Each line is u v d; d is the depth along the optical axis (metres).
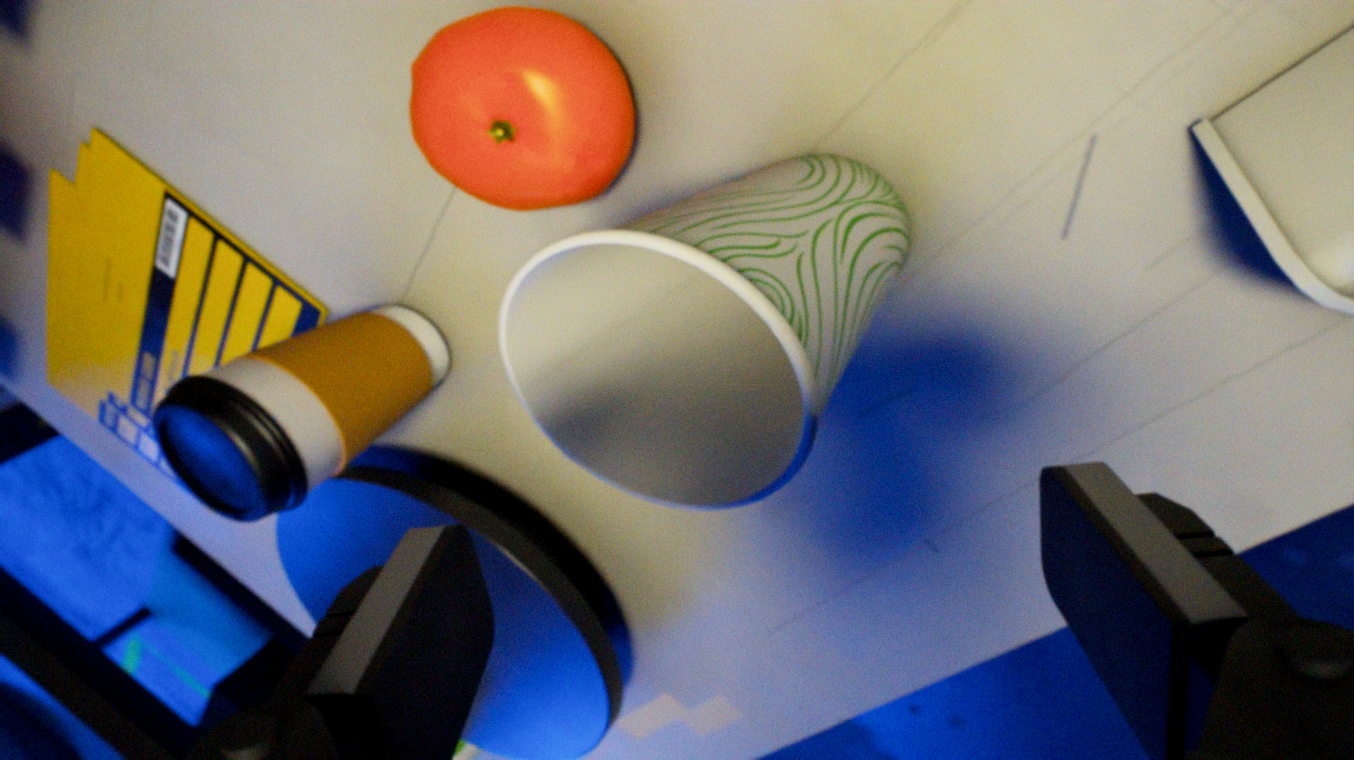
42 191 0.495
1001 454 0.307
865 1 0.251
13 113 0.468
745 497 0.215
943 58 0.250
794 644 0.407
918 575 0.352
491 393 0.411
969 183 0.265
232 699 2.053
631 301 0.262
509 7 0.276
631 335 0.262
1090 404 0.283
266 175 0.404
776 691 0.431
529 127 0.270
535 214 0.345
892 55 0.256
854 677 0.400
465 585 0.123
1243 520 0.280
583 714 0.434
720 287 0.292
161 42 0.390
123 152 0.440
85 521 3.153
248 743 0.083
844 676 0.403
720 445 0.244
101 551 3.234
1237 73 0.221
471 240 0.367
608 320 0.255
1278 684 0.075
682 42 0.282
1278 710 0.073
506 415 0.415
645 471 0.238
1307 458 0.262
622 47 0.292
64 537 3.331
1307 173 0.204
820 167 0.263
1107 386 0.278
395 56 0.336
